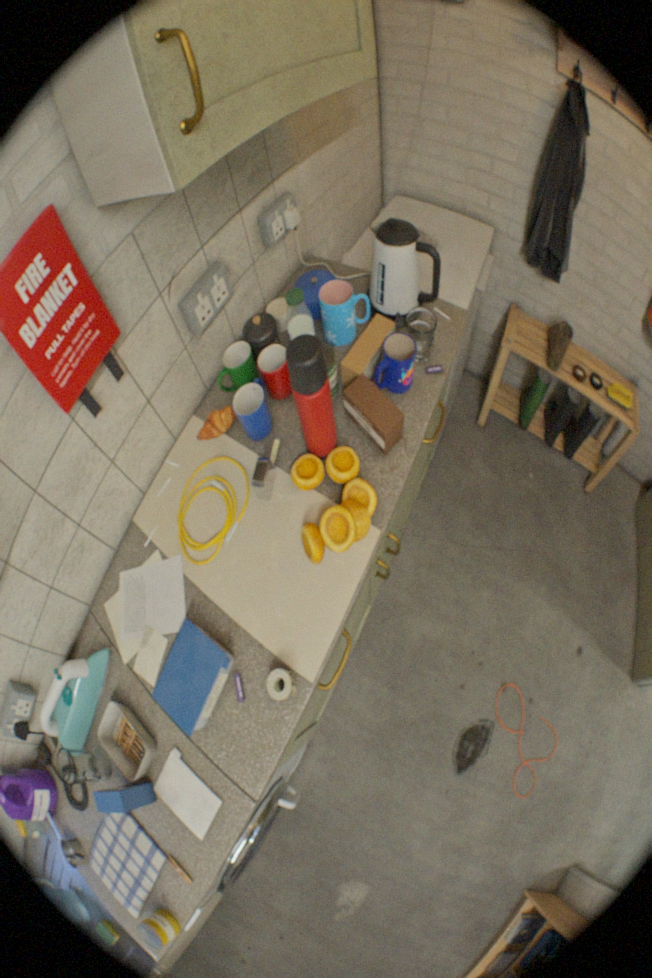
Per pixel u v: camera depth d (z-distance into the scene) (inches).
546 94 24.41
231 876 25.65
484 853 40.47
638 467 58.47
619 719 43.51
